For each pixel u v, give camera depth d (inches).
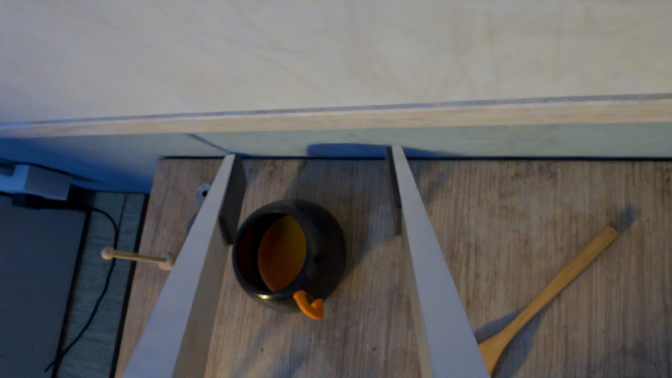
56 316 37.93
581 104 12.03
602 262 15.74
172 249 22.71
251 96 14.67
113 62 13.22
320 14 9.65
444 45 10.32
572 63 10.45
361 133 17.10
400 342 17.64
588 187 16.43
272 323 19.80
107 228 39.76
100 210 37.55
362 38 10.41
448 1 8.73
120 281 37.87
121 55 12.70
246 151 21.67
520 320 15.77
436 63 11.18
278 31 10.52
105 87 15.31
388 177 6.55
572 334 15.58
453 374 3.95
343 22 9.85
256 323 20.09
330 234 18.04
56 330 37.94
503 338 15.84
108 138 22.11
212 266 5.39
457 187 18.17
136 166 28.26
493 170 17.81
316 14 9.66
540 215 16.82
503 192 17.48
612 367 14.93
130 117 18.10
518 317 15.82
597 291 15.60
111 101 16.66
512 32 9.51
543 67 10.79
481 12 8.96
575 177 16.67
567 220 16.45
